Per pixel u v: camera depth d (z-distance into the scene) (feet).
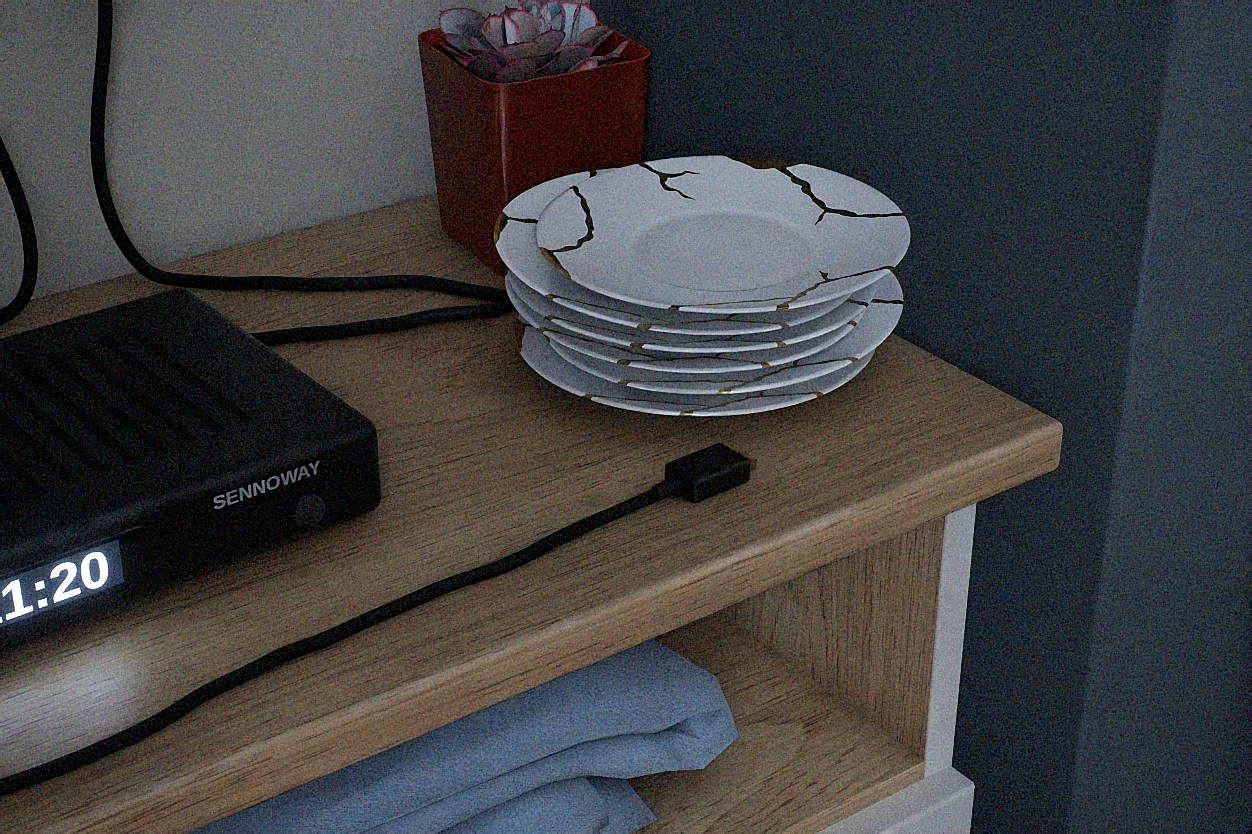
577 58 3.210
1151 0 2.657
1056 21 2.801
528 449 2.791
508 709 2.855
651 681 2.974
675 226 2.994
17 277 3.258
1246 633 3.354
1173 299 2.868
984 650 3.312
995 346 3.086
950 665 3.112
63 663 2.355
